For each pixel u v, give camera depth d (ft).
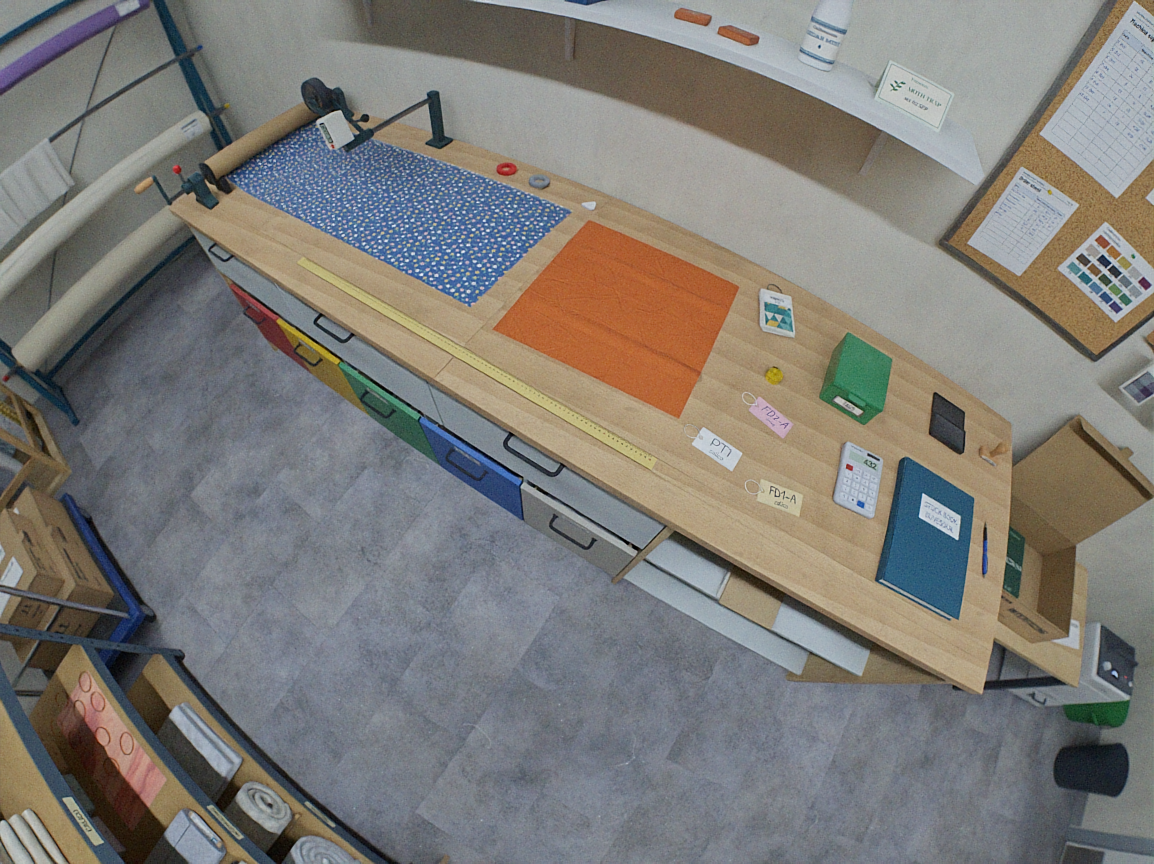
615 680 4.718
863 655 3.569
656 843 3.820
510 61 3.428
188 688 3.749
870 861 3.582
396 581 5.064
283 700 4.230
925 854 3.539
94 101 4.200
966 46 1.667
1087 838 2.923
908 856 3.556
